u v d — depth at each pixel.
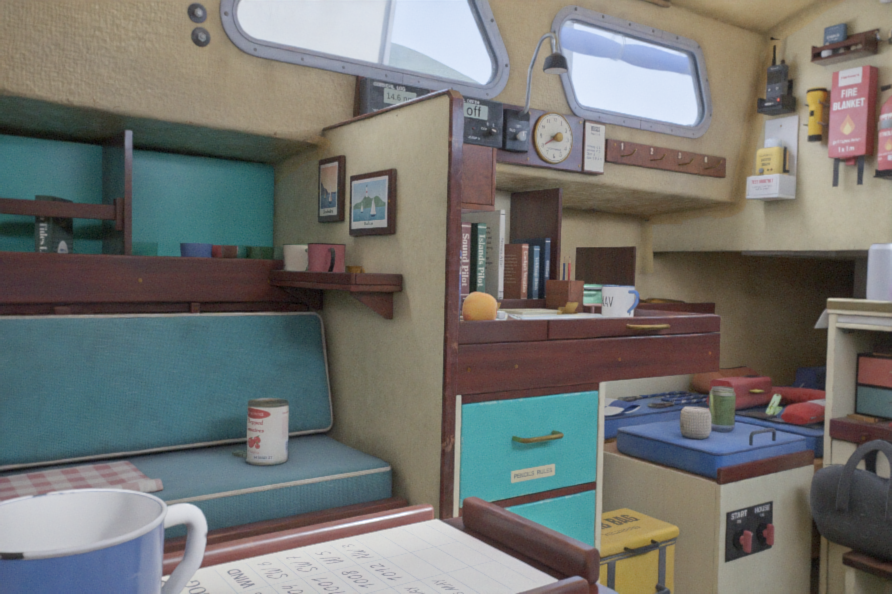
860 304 1.922
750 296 3.158
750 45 2.466
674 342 1.673
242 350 1.551
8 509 0.352
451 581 0.447
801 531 2.000
